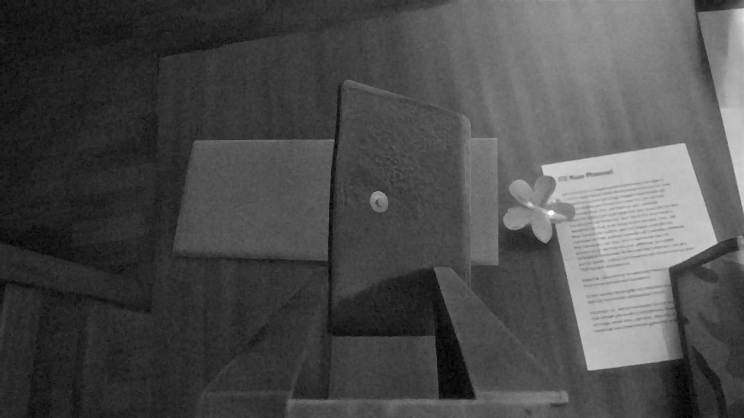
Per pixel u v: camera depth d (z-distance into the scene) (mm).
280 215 500
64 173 1464
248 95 551
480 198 478
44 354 1304
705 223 446
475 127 503
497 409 103
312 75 547
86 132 1497
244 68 562
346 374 449
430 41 540
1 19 1688
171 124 553
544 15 532
